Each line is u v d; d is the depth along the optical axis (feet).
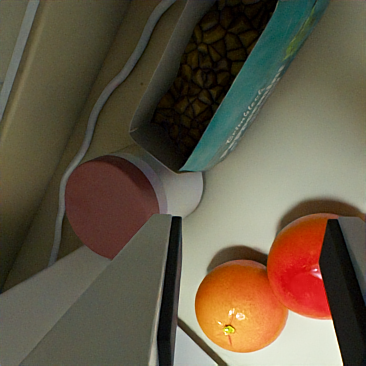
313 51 1.120
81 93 1.464
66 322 0.234
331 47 1.097
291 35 0.988
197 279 1.557
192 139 1.221
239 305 1.225
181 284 1.601
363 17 1.042
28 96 1.269
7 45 1.128
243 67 0.963
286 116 1.210
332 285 0.289
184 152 1.238
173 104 1.231
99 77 1.468
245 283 1.244
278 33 0.949
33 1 1.081
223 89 1.157
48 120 1.432
